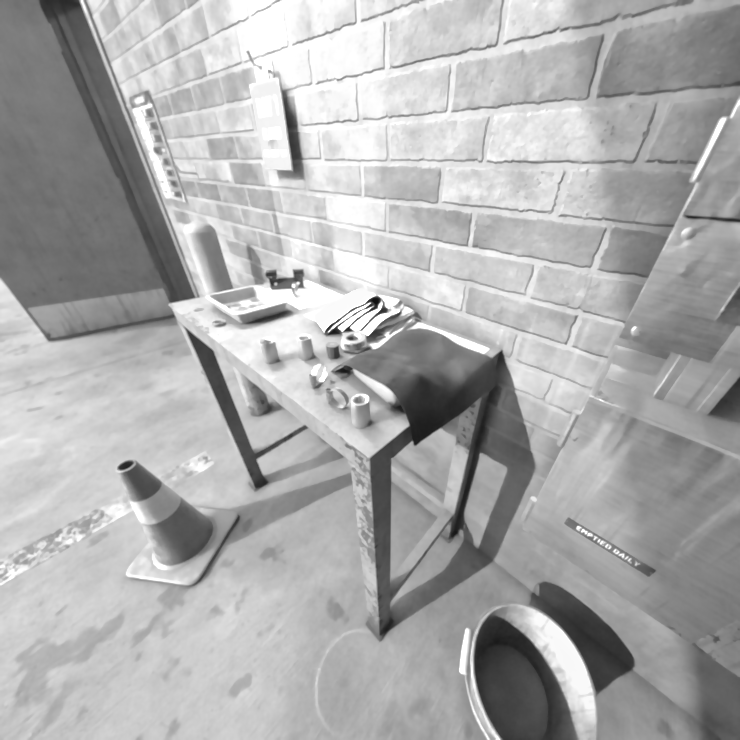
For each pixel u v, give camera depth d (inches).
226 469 54.63
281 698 31.13
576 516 19.50
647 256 18.16
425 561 42.88
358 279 36.40
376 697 31.47
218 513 46.81
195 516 41.29
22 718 29.30
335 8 24.17
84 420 63.51
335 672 32.92
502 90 19.35
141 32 44.76
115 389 72.68
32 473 52.24
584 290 21.13
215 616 36.61
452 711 30.87
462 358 24.05
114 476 52.43
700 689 29.10
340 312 28.46
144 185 90.87
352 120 27.54
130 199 89.76
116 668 32.47
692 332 13.78
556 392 25.79
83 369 79.15
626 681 33.29
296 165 35.00
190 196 58.41
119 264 92.93
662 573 17.21
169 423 63.82
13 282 80.67
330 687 31.94
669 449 14.21
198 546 41.48
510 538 38.43
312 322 30.63
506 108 19.61
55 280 85.55
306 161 33.66
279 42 29.17
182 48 39.81
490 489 36.91
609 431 15.72
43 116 72.52
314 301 35.67
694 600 16.63
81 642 34.11
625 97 16.02
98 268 90.26
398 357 22.02
